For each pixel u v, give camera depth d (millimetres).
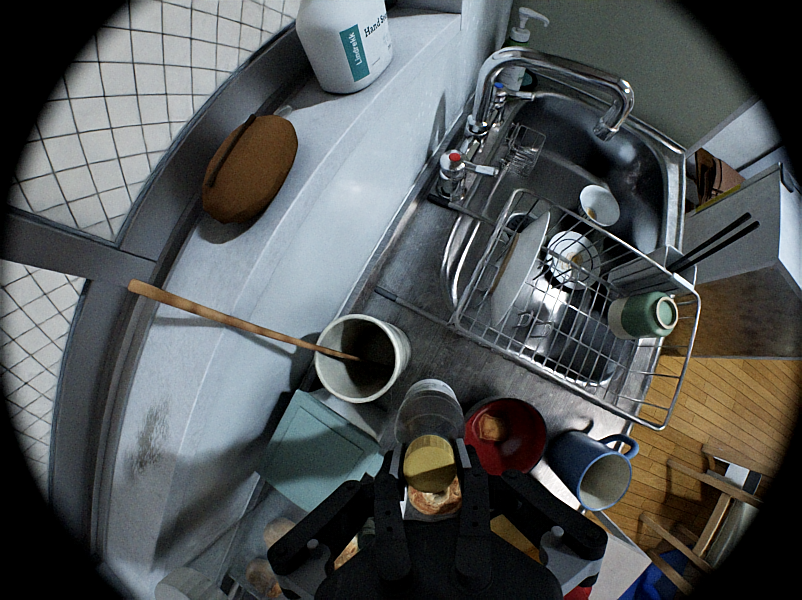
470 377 324
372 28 124
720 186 682
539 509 75
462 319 339
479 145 342
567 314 488
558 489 277
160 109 100
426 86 224
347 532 91
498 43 341
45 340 92
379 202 282
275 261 164
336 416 227
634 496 873
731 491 490
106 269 110
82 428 124
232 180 118
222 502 224
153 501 127
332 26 108
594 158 483
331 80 152
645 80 276
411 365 336
